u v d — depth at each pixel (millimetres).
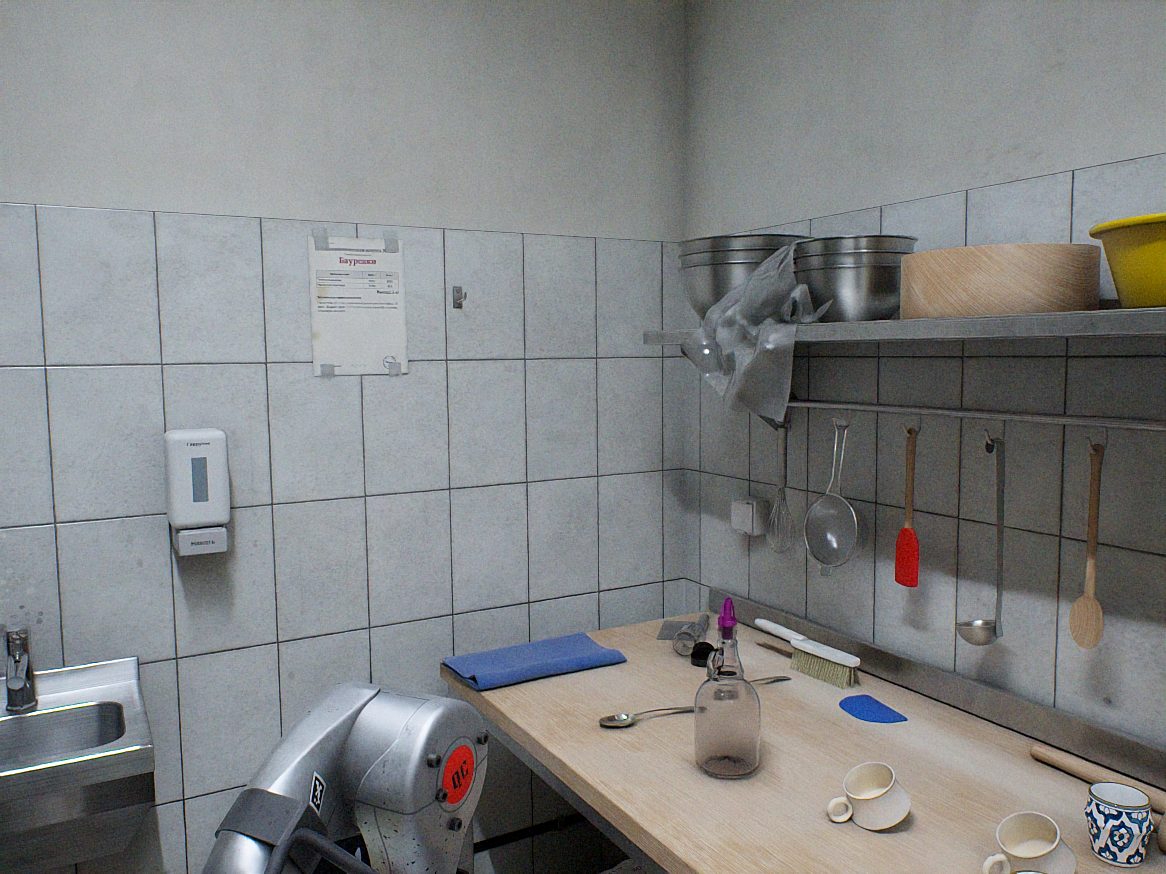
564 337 2248
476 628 2187
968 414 1604
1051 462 1529
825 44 1926
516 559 2226
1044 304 1277
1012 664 1613
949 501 1712
